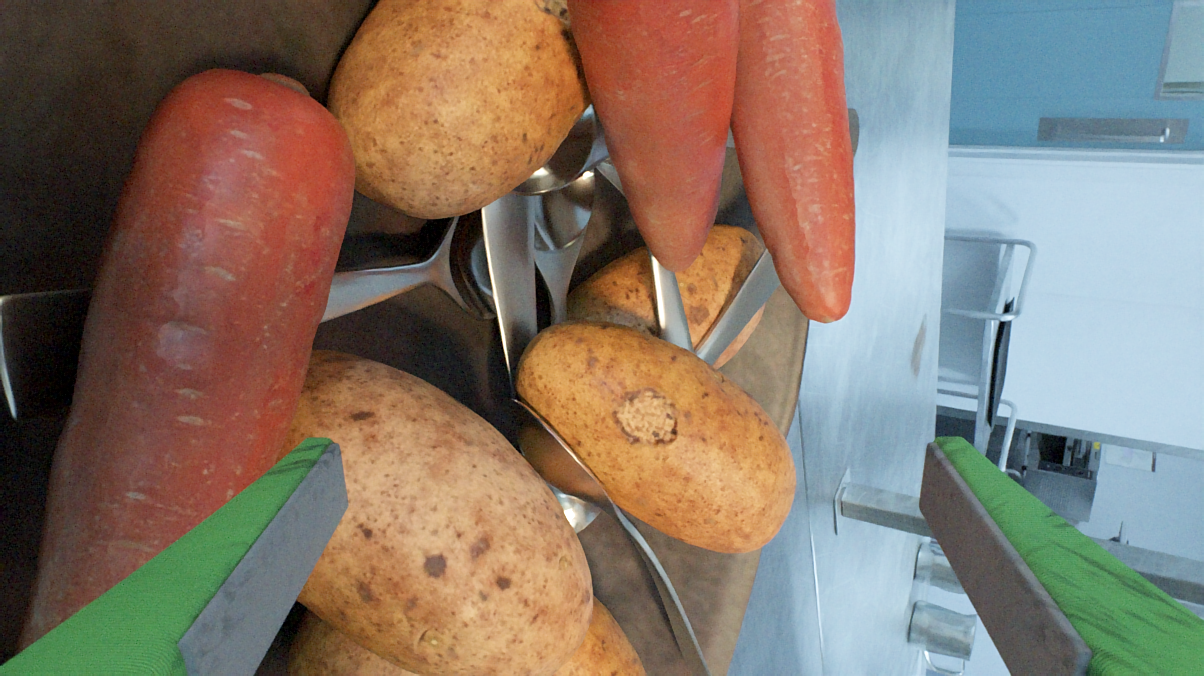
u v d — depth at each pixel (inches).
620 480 11.09
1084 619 3.07
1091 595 3.19
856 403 38.09
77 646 3.04
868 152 33.11
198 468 5.95
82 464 5.82
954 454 4.28
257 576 3.61
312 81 9.09
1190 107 111.54
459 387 12.38
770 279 13.54
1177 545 213.20
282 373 6.30
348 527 7.03
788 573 32.16
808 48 9.04
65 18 5.90
